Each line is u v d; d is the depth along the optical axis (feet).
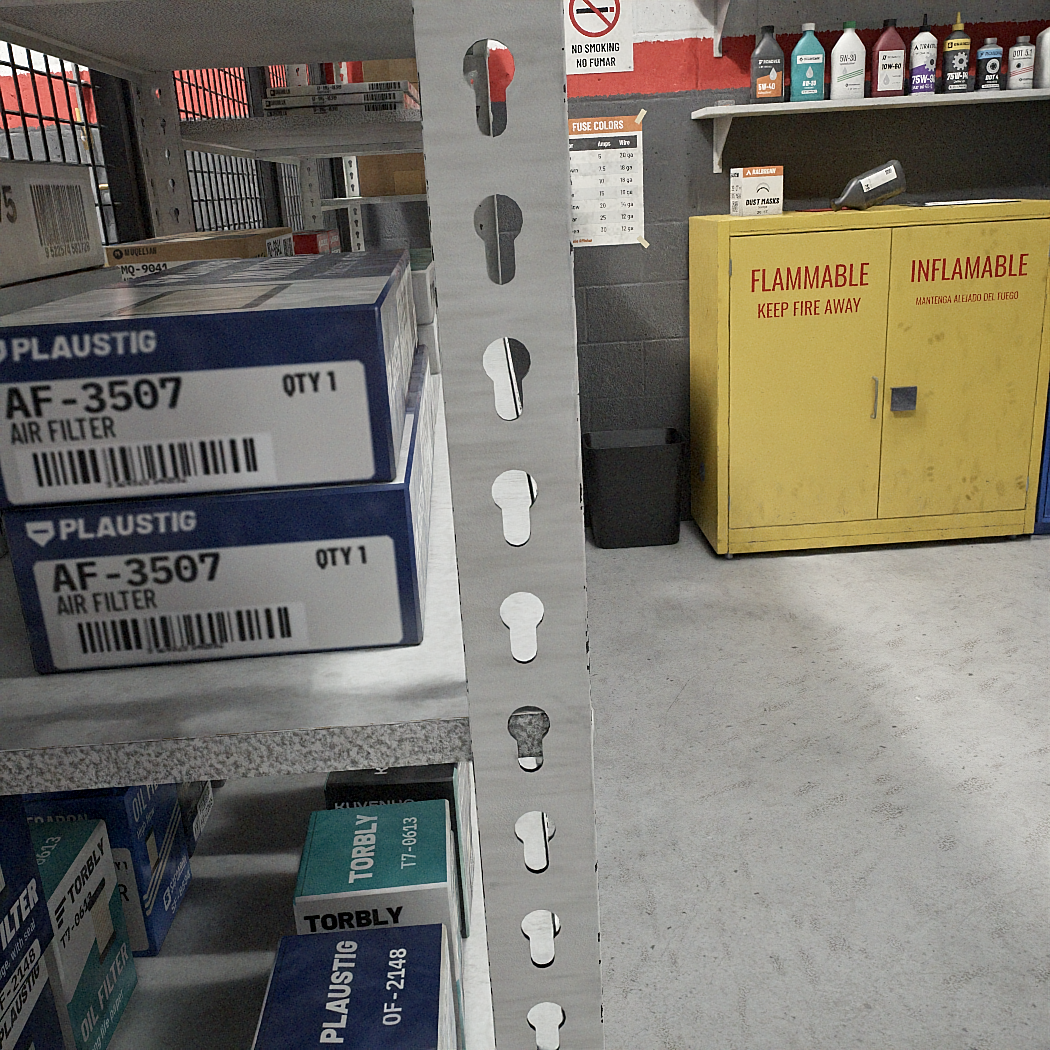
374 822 1.971
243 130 4.673
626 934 5.990
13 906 1.582
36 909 1.650
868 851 6.596
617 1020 5.381
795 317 10.846
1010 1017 5.261
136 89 4.887
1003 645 9.283
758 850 6.666
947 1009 5.333
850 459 11.344
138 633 1.226
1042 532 11.939
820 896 6.213
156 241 3.587
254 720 1.101
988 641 9.376
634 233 12.036
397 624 1.246
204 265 2.030
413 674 1.186
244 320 1.134
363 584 1.228
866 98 10.938
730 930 5.975
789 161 11.878
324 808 2.733
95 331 1.125
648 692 8.797
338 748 1.086
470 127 0.898
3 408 1.142
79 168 2.089
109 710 1.141
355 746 1.086
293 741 1.081
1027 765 7.431
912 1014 5.314
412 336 2.036
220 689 1.176
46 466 1.165
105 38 3.550
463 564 1.019
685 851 6.697
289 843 2.593
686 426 12.764
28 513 1.176
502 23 0.874
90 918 1.948
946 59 11.119
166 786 2.336
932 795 7.142
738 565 11.534
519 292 0.942
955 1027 5.219
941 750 7.682
